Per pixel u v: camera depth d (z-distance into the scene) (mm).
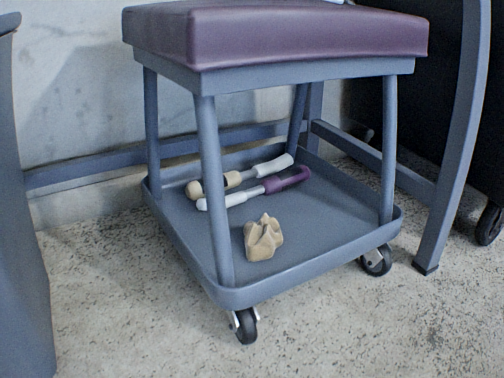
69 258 638
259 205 649
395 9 664
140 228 728
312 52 363
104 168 670
